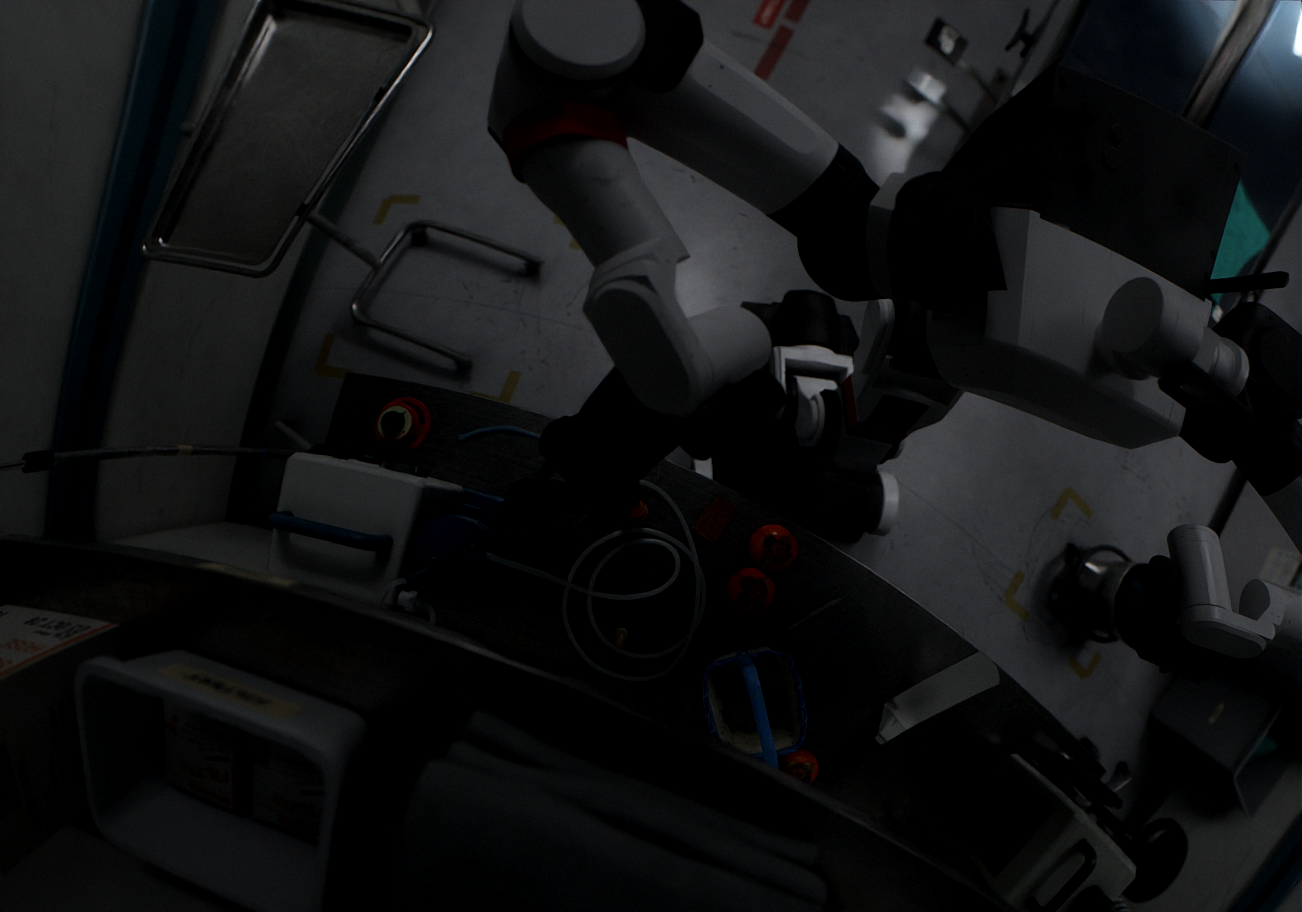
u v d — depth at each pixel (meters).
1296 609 0.172
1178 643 0.323
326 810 0.264
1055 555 1.151
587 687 0.294
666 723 0.299
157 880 0.353
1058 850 0.696
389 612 0.279
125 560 0.238
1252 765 1.002
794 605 0.778
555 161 0.120
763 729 0.707
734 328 0.236
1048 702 1.482
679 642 0.840
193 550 0.981
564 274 0.866
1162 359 0.103
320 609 0.267
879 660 0.811
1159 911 1.446
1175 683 1.239
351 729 0.286
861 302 0.794
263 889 0.323
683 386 0.253
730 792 0.320
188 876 0.306
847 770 0.929
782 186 0.134
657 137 0.114
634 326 0.223
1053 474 0.976
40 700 0.222
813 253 0.204
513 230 0.755
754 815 0.328
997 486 1.073
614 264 0.189
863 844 0.331
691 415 0.313
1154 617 0.330
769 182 0.133
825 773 0.953
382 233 0.730
